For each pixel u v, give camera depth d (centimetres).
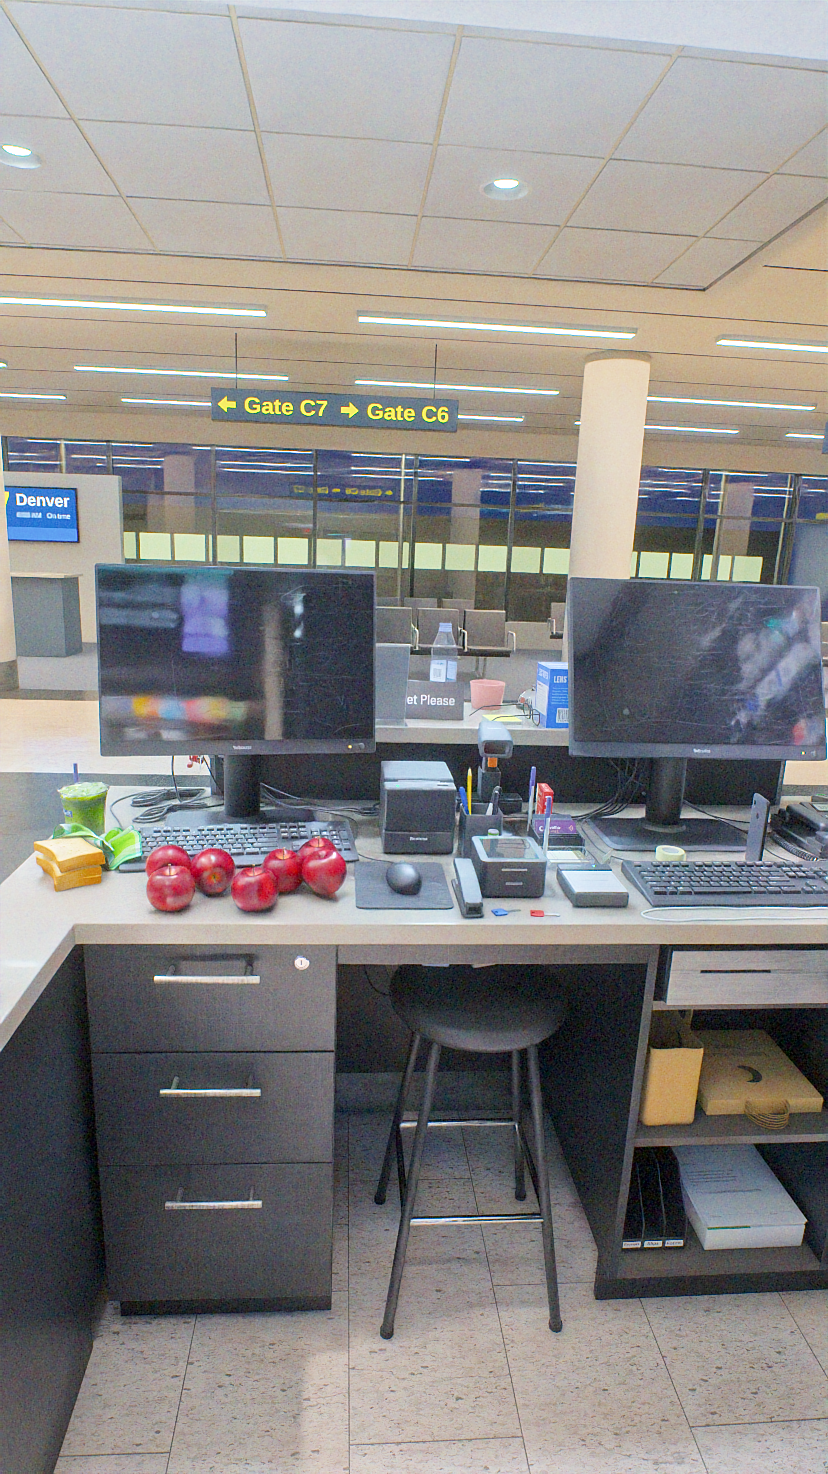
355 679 164.7
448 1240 179.6
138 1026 135.7
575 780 200.1
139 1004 134.8
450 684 193.8
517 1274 171.5
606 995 163.8
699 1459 136.2
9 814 449.5
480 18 165.3
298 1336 155.9
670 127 257.0
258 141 277.4
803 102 239.2
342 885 140.8
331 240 363.5
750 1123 156.0
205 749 159.9
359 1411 142.3
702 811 188.5
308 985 136.1
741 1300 166.9
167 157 289.9
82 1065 136.6
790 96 236.5
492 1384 148.0
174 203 329.2
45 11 210.3
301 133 271.0
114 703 155.2
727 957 139.8
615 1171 156.1
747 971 141.4
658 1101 153.0
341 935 131.6
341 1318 160.0
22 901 134.6
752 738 164.8
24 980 110.3
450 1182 196.6
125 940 129.2
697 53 218.4
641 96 240.4
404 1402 144.2
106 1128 140.0
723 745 164.3
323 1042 138.9
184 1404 142.2
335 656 163.3
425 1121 151.7
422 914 135.7
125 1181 142.9
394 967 206.6
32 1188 114.5
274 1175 144.8
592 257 371.7
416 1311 162.2
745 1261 161.4
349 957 137.6
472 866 145.0
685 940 136.4
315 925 130.9
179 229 356.4
